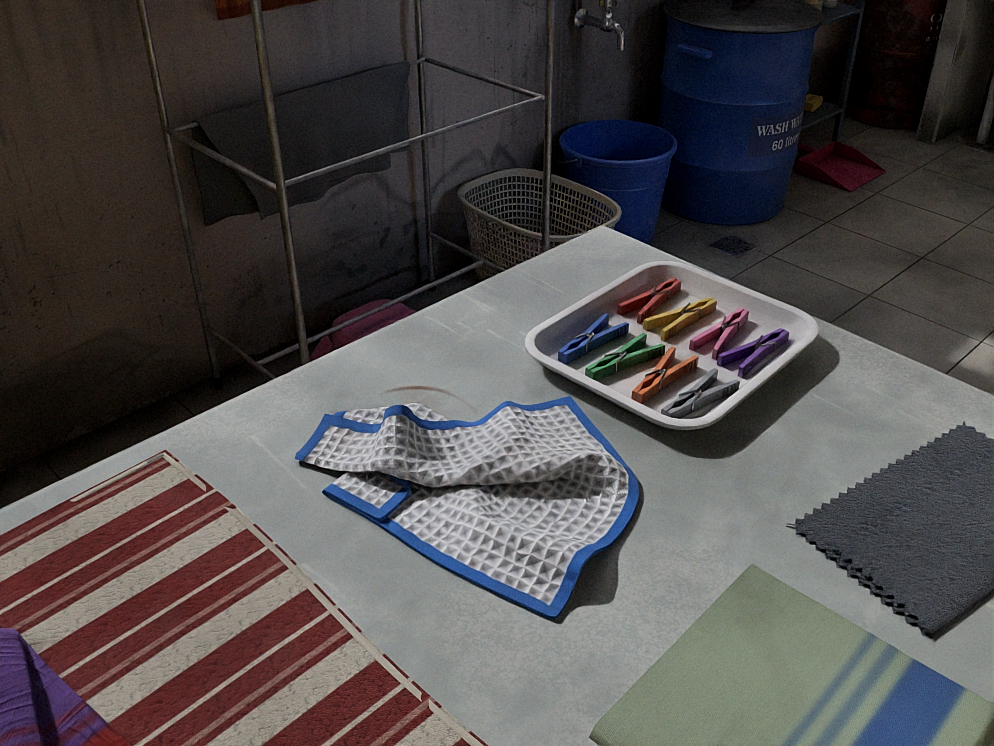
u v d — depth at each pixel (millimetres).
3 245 1702
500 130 2472
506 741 492
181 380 2100
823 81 3557
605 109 2733
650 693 475
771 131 2595
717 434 700
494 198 2564
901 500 636
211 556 592
